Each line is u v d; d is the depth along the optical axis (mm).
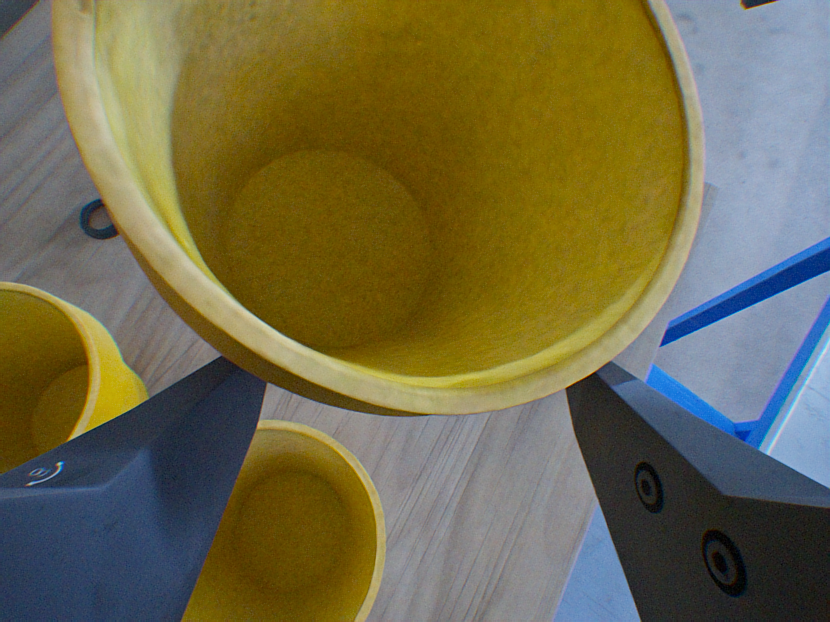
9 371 340
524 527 366
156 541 85
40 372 359
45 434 361
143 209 75
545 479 377
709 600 76
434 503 367
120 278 400
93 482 72
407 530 361
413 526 362
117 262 403
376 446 376
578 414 116
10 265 397
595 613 880
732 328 1389
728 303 788
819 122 1600
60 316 305
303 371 79
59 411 366
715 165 1533
